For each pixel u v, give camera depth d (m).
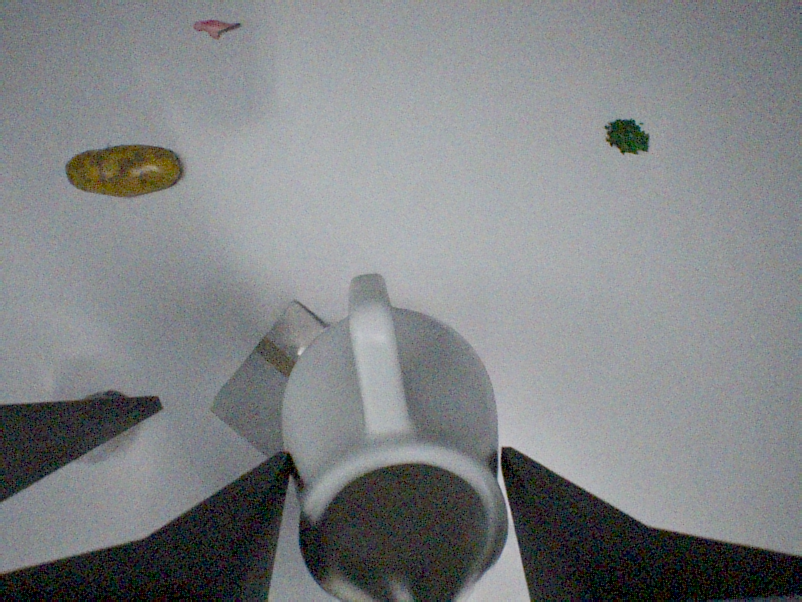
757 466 0.401
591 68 0.464
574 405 0.414
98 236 0.451
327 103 0.466
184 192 0.456
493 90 0.463
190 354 0.431
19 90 0.479
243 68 0.475
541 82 0.463
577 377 0.418
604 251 0.435
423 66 0.469
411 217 0.445
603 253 0.434
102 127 0.470
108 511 0.411
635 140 0.441
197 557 0.079
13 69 0.484
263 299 0.437
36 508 0.413
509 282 0.433
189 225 0.450
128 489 0.414
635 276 0.430
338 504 0.144
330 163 0.456
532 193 0.445
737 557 0.075
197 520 0.092
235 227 0.449
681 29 0.468
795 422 0.406
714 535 0.393
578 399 0.415
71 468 0.418
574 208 0.442
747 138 0.448
